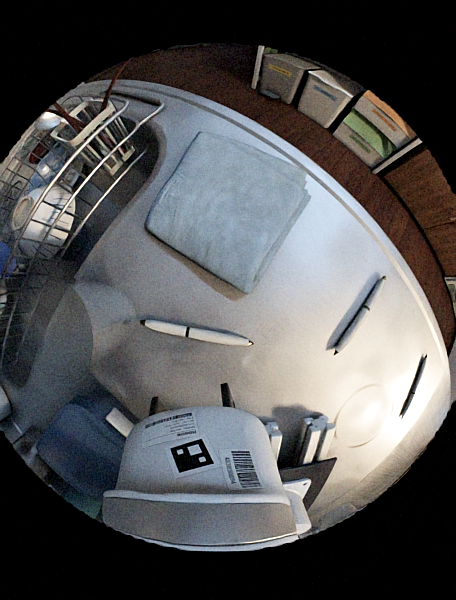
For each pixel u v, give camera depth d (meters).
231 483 0.057
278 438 0.186
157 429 0.084
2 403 0.187
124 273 0.211
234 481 0.058
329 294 0.213
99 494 0.162
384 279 0.204
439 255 0.962
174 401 0.216
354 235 0.211
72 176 0.377
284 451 0.219
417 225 1.052
